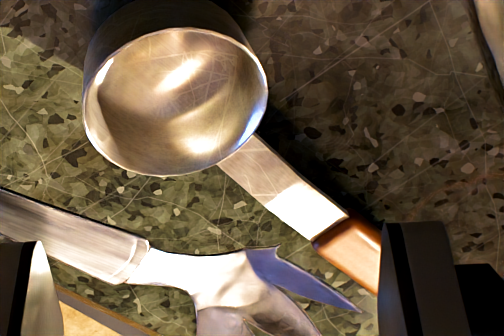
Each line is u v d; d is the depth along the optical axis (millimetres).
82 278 290
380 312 131
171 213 275
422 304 110
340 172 265
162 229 278
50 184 271
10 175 270
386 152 260
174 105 251
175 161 242
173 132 248
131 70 246
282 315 155
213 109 247
